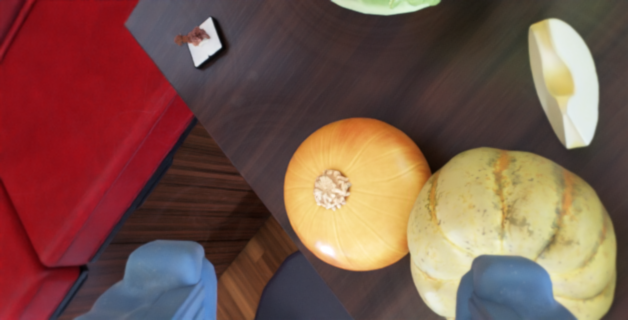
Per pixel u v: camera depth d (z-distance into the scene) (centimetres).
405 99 36.4
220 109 45.0
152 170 110.7
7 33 128.4
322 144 32.2
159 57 49.7
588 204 24.3
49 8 120.5
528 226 23.1
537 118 31.9
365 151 30.9
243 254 175.0
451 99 34.8
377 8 29.1
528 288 12.2
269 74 42.8
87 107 109.5
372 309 35.9
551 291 12.3
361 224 30.3
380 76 37.6
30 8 126.5
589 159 30.3
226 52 45.4
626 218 29.0
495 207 23.9
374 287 36.0
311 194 31.6
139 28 51.6
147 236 138.8
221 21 46.2
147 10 51.3
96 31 111.3
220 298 177.7
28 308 116.6
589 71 30.0
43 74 118.9
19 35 125.8
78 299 139.2
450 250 24.9
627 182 29.2
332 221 30.9
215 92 45.6
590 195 25.0
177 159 125.5
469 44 34.6
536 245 23.2
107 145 104.8
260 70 43.3
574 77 29.3
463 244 24.5
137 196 115.2
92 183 105.9
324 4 40.8
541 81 30.7
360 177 30.5
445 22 35.6
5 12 123.8
